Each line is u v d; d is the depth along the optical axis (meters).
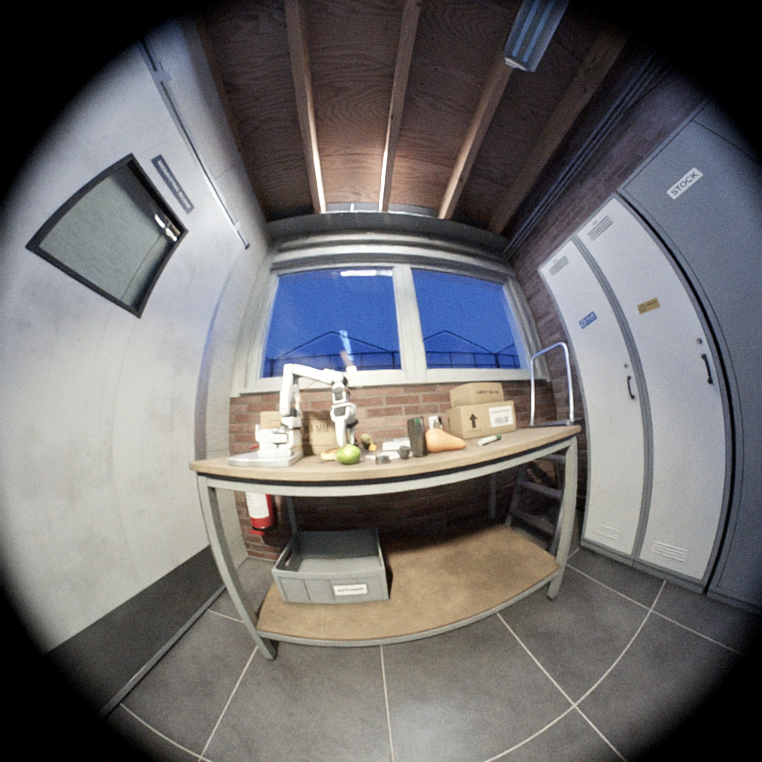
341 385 0.417
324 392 1.007
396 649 0.293
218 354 0.792
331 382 0.435
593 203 0.427
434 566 0.589
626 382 0.435
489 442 0.498
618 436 0.471
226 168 0.344
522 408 1.167
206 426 0.682
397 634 0.272
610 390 0.521
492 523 0.843
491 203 1.092
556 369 1.205
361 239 1.223
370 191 1.044
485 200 1.073
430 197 1.120
